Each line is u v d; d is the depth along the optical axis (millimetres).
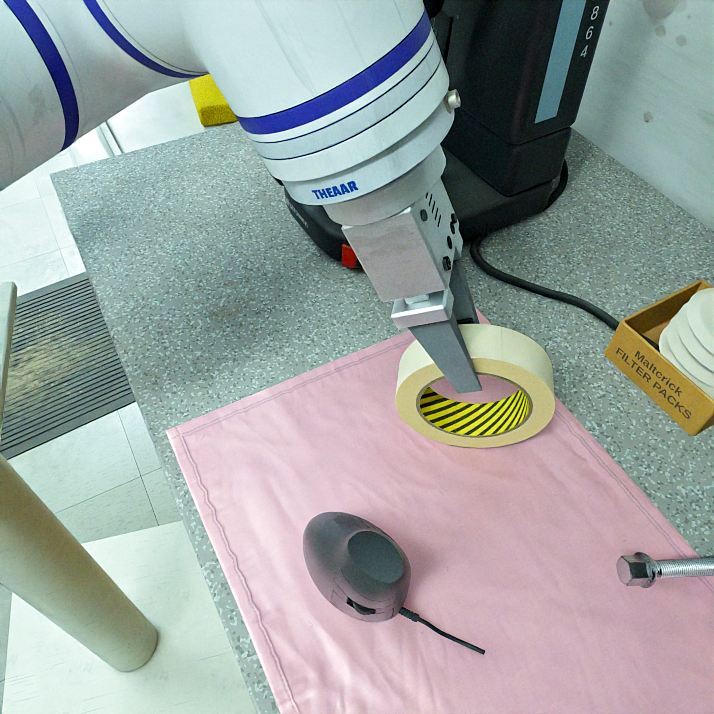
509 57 519
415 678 382
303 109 256
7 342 594
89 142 879
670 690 379
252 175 708
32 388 1627
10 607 1285
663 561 414
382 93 257
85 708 1160
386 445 485
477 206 605
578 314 576
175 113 921
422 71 265
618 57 685
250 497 458
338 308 579
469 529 443
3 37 245
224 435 491
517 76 520
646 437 493
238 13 233
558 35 495
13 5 248
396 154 276
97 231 646
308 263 617
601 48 700
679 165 667
